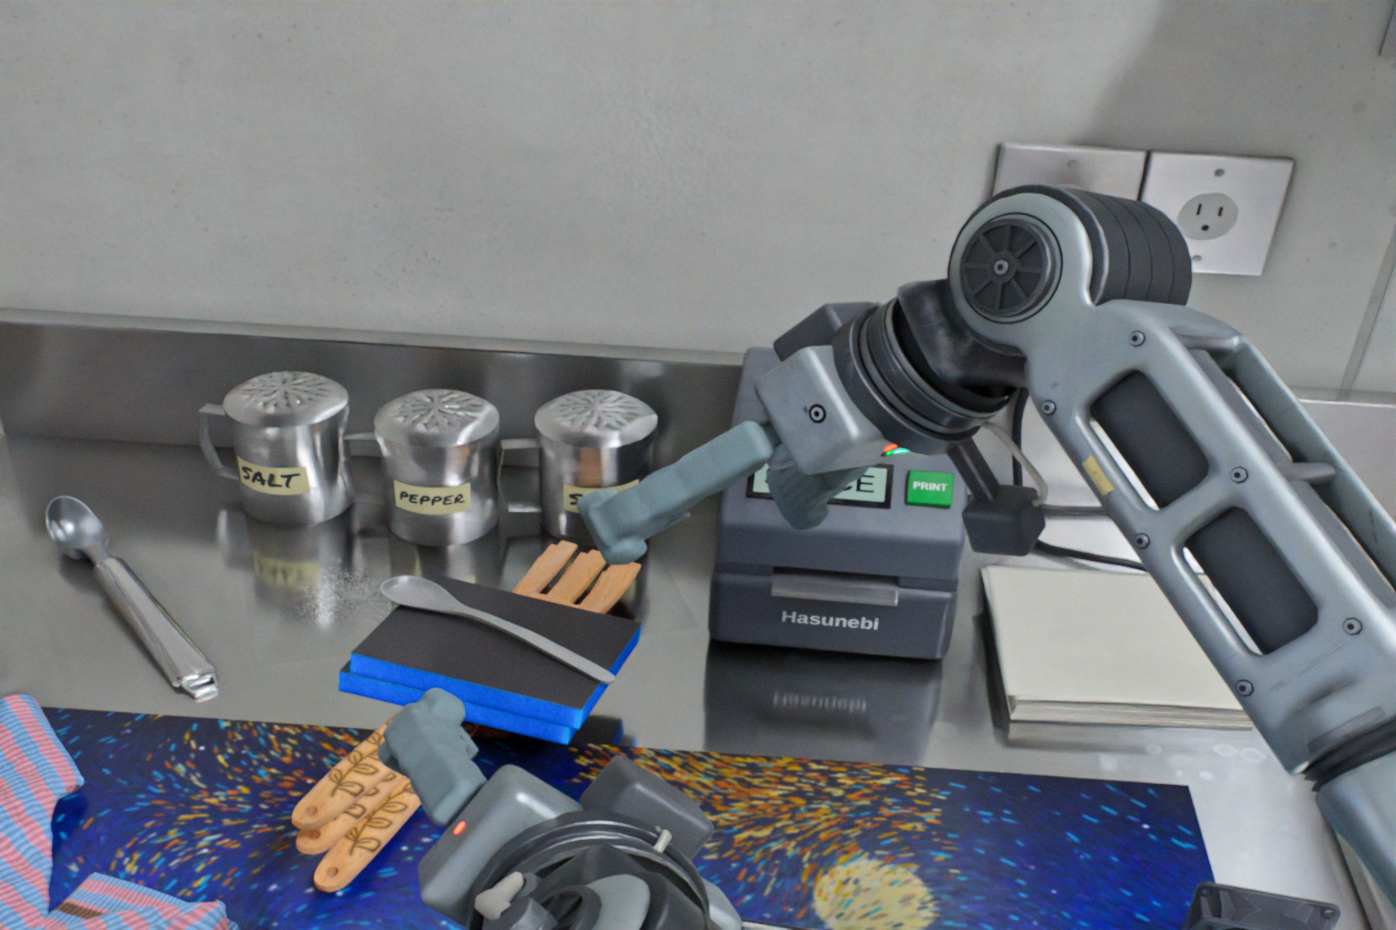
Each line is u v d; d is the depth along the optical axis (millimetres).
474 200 1005
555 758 838
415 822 793
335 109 974
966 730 875
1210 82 930
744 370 964
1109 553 1033
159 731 844
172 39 954
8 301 1072
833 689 902
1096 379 536
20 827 762
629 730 864
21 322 1054
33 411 1096
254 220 1023
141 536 1007
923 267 1014
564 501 997
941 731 874
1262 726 496
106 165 1007
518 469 1095
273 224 1024
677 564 1003
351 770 756
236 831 783
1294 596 496
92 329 1052
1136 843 800
